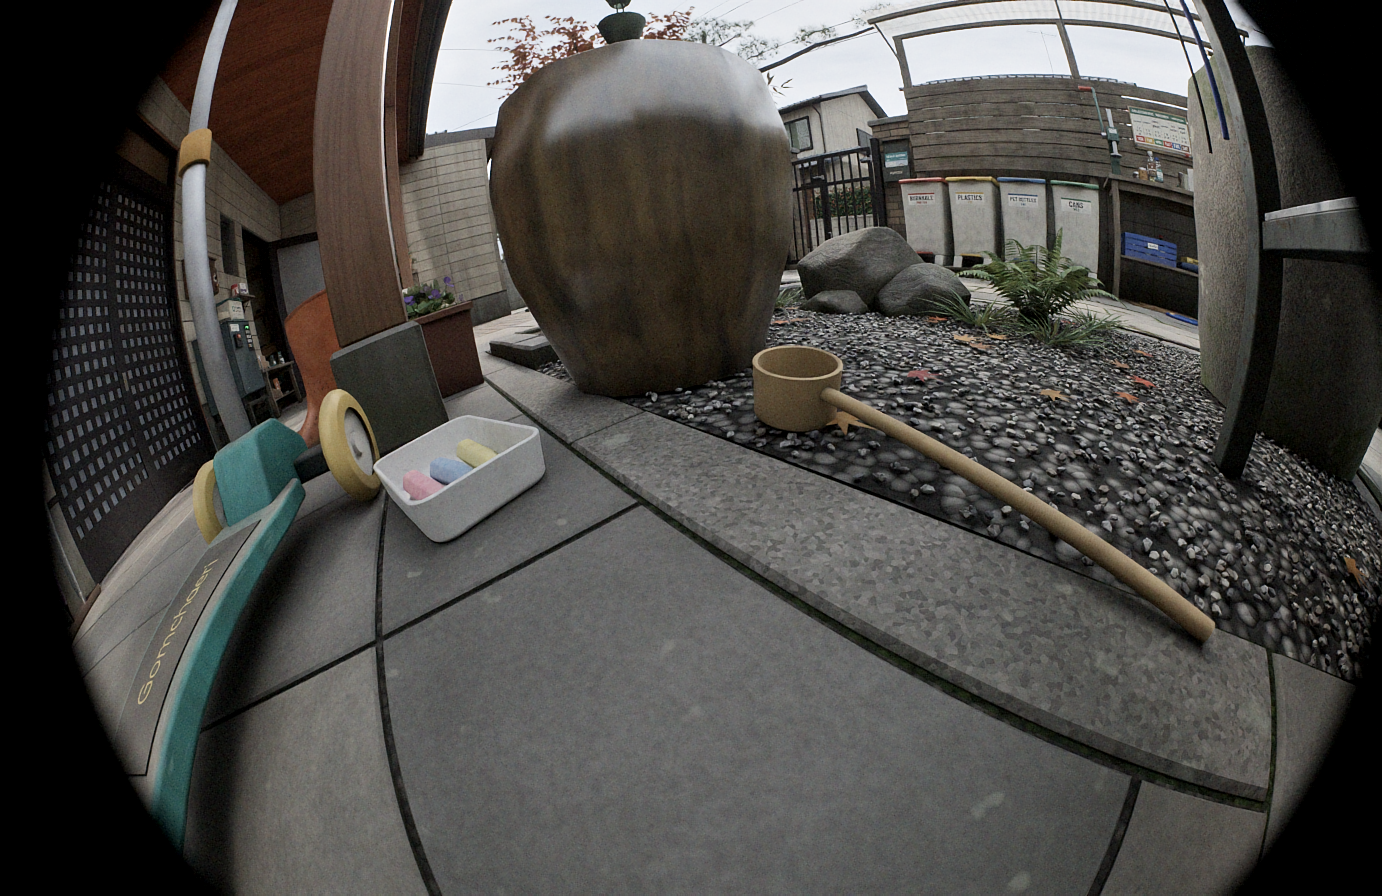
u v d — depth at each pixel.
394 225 2.155
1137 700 0.069
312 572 0.192
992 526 0.179
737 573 0.185
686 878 0.065
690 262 0.356
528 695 0.127
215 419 1.061
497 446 0.334
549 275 0.355
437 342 0.606
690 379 0.452
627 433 0.358
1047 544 0.163
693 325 0.406
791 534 0.206
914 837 0.066
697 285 0.376
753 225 0.362
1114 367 0.407
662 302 0.374
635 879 0.064
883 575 0.169
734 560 0.201
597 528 0.237
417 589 0.183
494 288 4.756
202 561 0.098
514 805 0.083
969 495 0.215
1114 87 0.835
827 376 0.287
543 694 0.128
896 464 0.250
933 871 0.054
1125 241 1.250
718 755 0.104
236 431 0.159
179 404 0.684
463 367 0.660
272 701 0.084
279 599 0.158
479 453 0.295
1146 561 0.126
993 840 0.055
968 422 0.295
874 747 0.098
